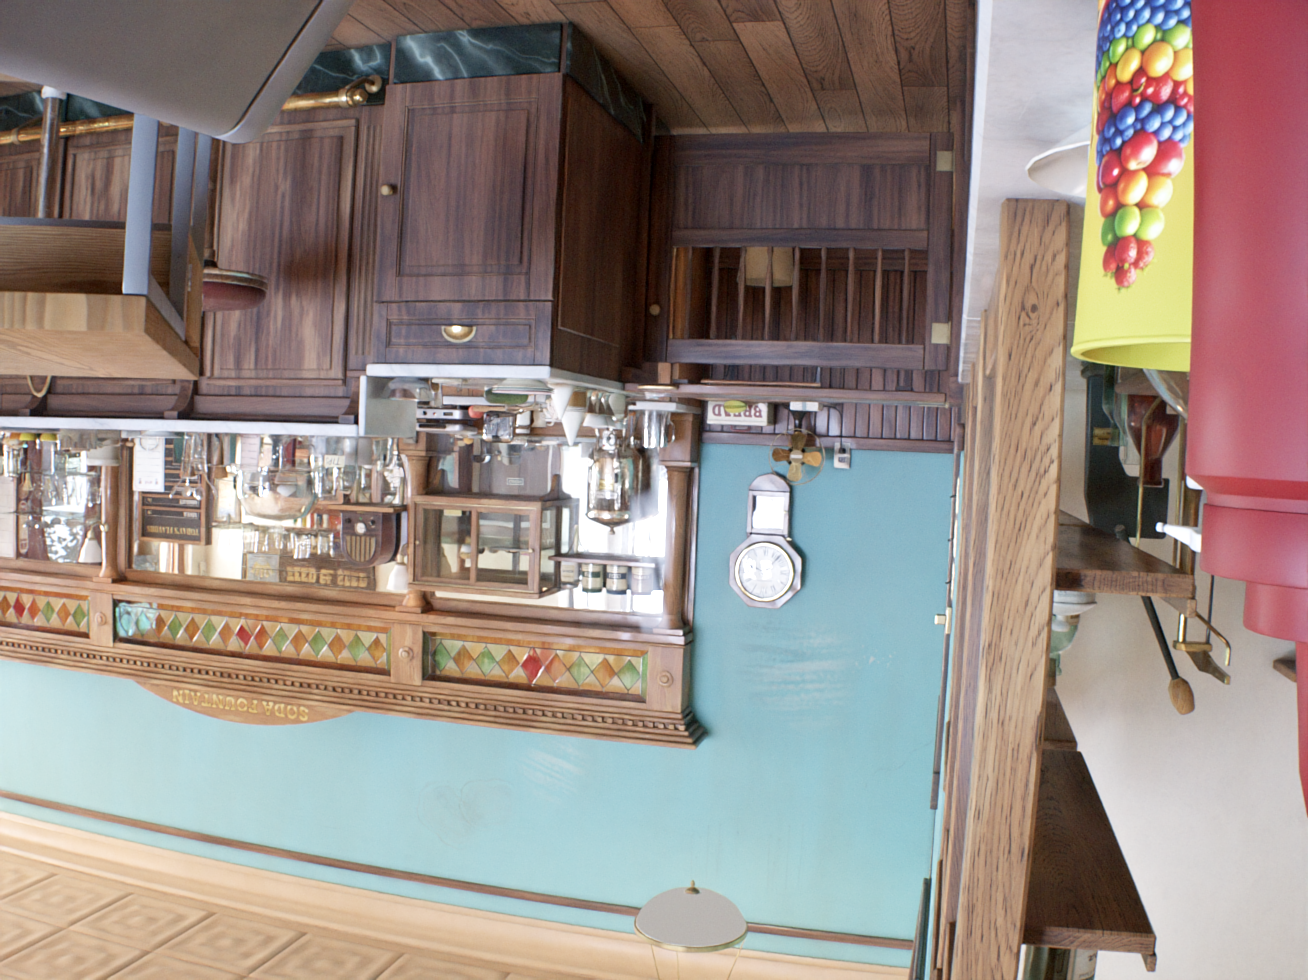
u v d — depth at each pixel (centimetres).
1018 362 64.7
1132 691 233.4
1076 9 35.7
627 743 584.3
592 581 562.2
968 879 66.8
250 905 628.2
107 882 646.8
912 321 538.6
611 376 337.5
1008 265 64.5
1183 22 22.5
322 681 600.8
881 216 339.8
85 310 98.0
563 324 291.7
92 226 185.5
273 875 639.9
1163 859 233.2
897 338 540.7
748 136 347.3
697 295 542.6
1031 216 64.0
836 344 344.4
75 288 147.6
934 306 336.6
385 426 309.6
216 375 320.6
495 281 289.0
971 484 182.6
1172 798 232.2
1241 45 16.4
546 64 283.7
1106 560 75.0
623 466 542.0
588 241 307.1
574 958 586.9
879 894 556.6
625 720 560.7
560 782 594.4
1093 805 95.7
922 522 542.8
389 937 605.0
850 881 559.9
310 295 311.0
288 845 638.0
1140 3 23.4
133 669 628.5
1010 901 66.2
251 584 628.3
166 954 560.2
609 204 323.2
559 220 286.3
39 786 684.0
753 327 557.2
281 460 597.3
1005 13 36.7
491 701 577.1
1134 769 234.0
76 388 334.3
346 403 309.2
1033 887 76.7
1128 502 169.9
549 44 283.2
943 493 539.7
